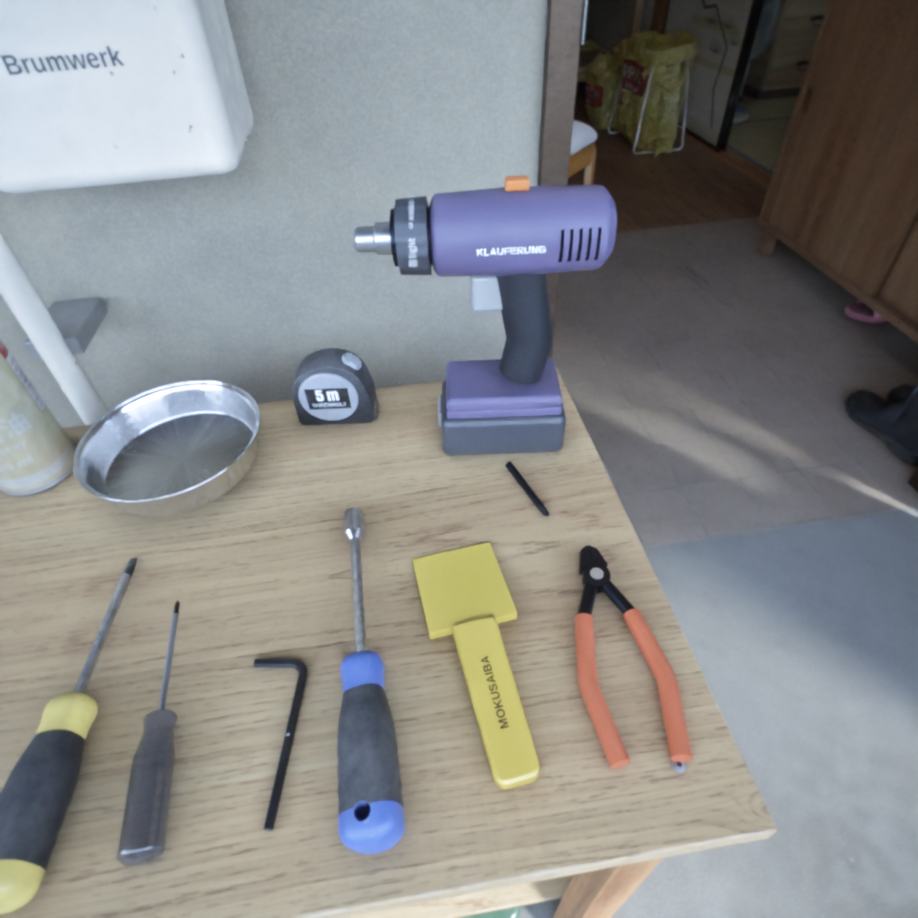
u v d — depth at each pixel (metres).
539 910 0.818
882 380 1.635
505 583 0.414
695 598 1.164
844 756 0.942
